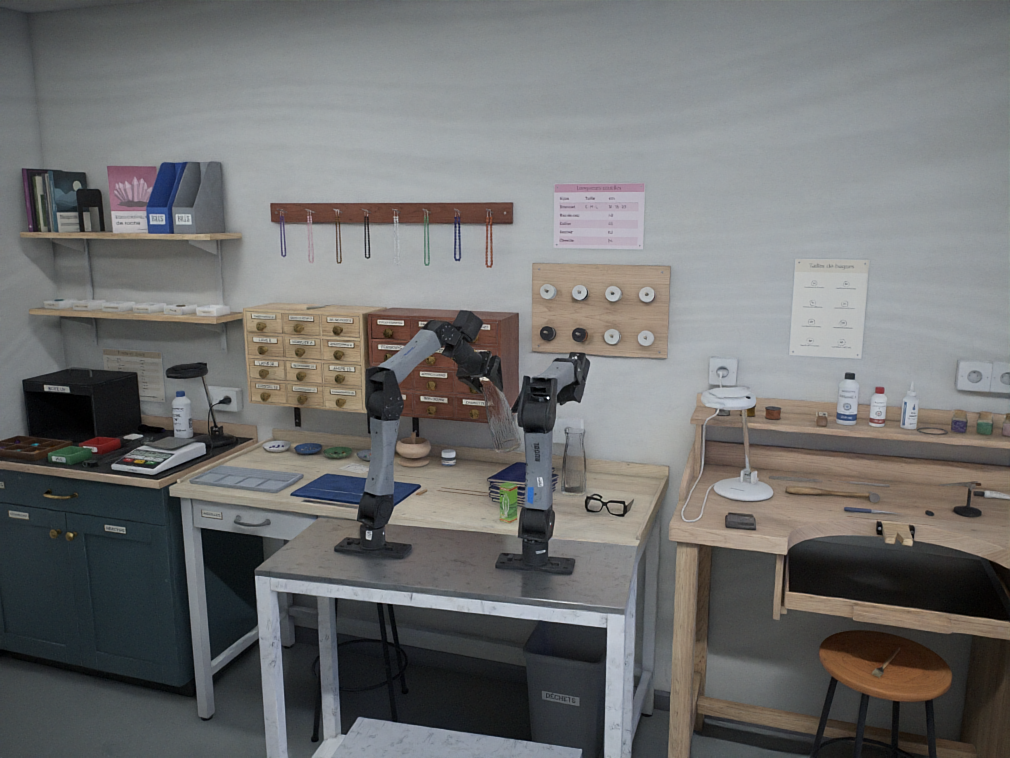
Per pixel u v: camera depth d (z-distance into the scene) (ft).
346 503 8.518
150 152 10.648
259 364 9.969
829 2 7.914
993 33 7.548
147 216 10.080
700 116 8.471
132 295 11.166
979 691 8.063
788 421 8.357
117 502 9.581
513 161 9.173
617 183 8.847
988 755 7.601
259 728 9.491
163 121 10.500
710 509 7.688
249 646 11.135
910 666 7.392
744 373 8.815
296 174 10.048
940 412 8.234
